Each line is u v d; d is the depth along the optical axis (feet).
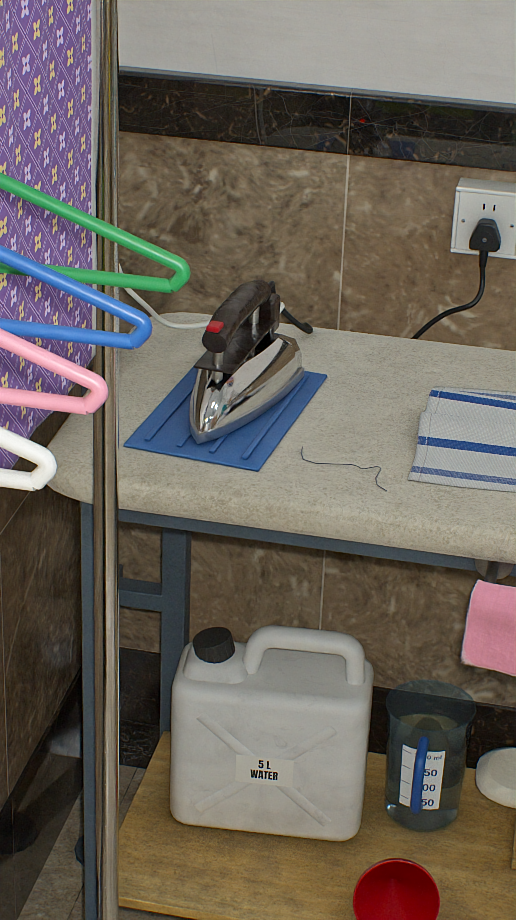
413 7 7.343
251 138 7.631
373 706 8.793
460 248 7.540
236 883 7.230
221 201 7.820
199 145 7.729
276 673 7.315
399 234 7.715
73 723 8.766
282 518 6.044
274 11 7.471
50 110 4.485
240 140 7.645
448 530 5.938
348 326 7.953
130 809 7.613
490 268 7.695
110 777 6.221
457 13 7.316
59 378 4.859
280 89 7.512
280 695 7.189
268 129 7.598
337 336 7.220
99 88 5.122
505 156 7.433
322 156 7.634
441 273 7.752
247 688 7.215
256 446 6.329
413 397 6.752
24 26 4.222
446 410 6.508
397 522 5.968
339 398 6.721
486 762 7.394
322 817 7.385
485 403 6.493
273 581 8.618
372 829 7.555
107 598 5.891
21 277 4.436
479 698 8.663
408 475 6.208
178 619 7.827
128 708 9.113
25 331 3.366
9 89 4.163
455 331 7.856
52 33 4.436
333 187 7.684
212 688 7.215
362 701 7.185
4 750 7.769
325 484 6.130
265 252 7.882
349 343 7.164
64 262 4.769
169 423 6.462
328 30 7.459
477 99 7.454
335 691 7.219
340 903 7.149
